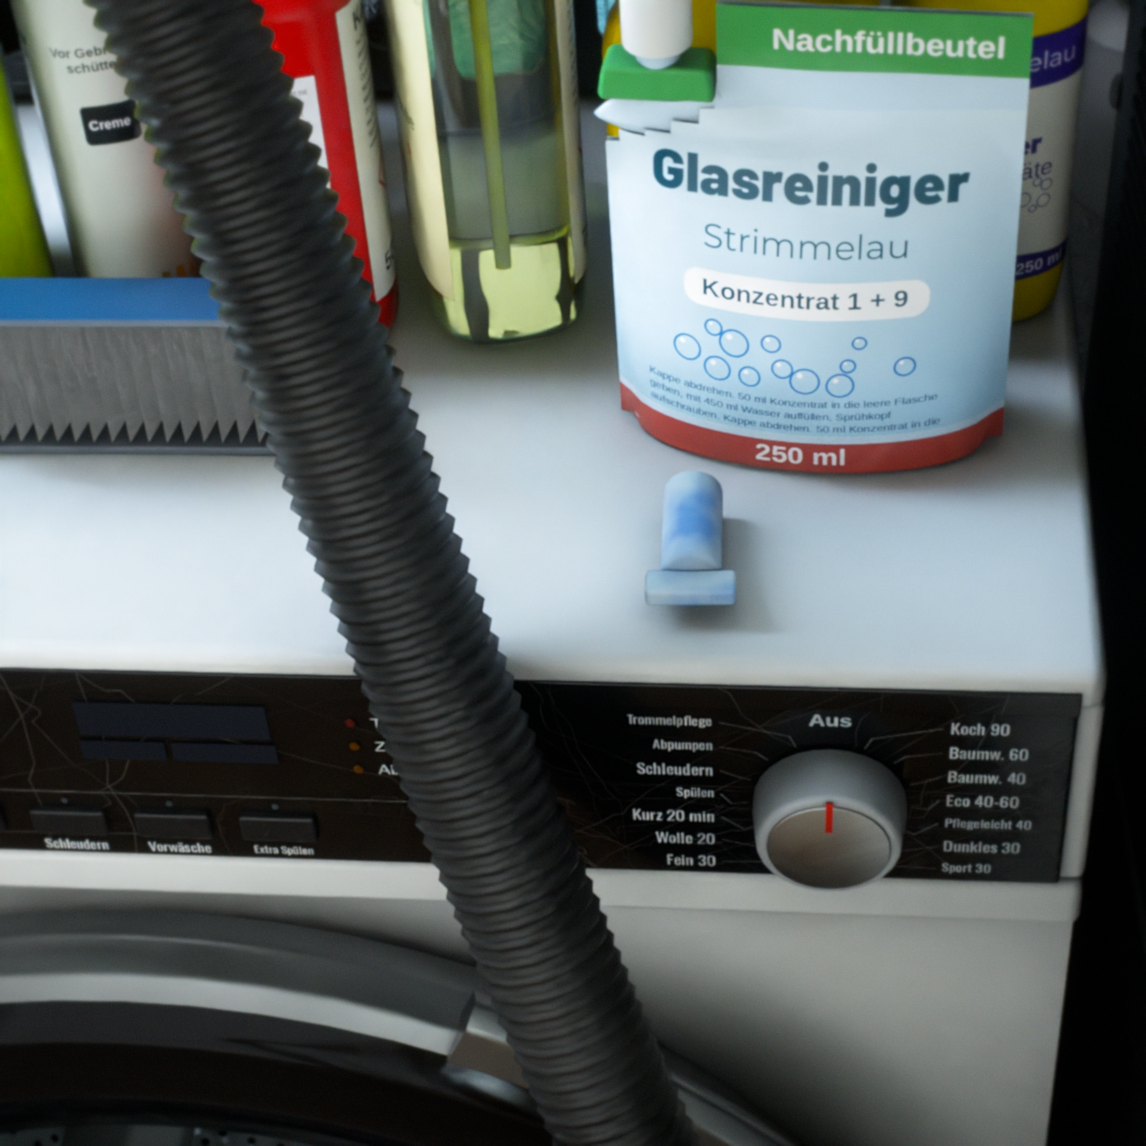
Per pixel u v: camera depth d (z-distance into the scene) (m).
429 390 0.797
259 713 0.731
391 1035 0.790
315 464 0.646
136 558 0.746
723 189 0.707
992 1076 0.841
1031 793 0.725
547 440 0.776
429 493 0.659
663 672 0.704
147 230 0.796
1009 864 0.747
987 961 0.800
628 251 0.734
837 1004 0.822
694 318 0.732
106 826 0.770
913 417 0.739
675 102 0.695
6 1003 0.796
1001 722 0.706
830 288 0.713
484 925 0.697
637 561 0.733
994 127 0.687
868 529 0.737
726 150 0.701
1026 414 0.771
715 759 0.727
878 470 0.752
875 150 0.692
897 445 0.746
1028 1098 0.848
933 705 0.701
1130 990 0.843
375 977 0.793
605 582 0.727
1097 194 1.341
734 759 0.727
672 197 0.714
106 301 0.753
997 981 0.806
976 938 0.792
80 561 0.747
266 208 0.619
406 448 0.653
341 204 0.771
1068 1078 0.997
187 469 0.775
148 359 0.772
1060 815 0.730
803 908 0.771
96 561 0.747
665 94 0.693
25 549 0.752
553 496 0.756
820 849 0.720
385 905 0.808
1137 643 0.820
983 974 0.805
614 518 0.747
